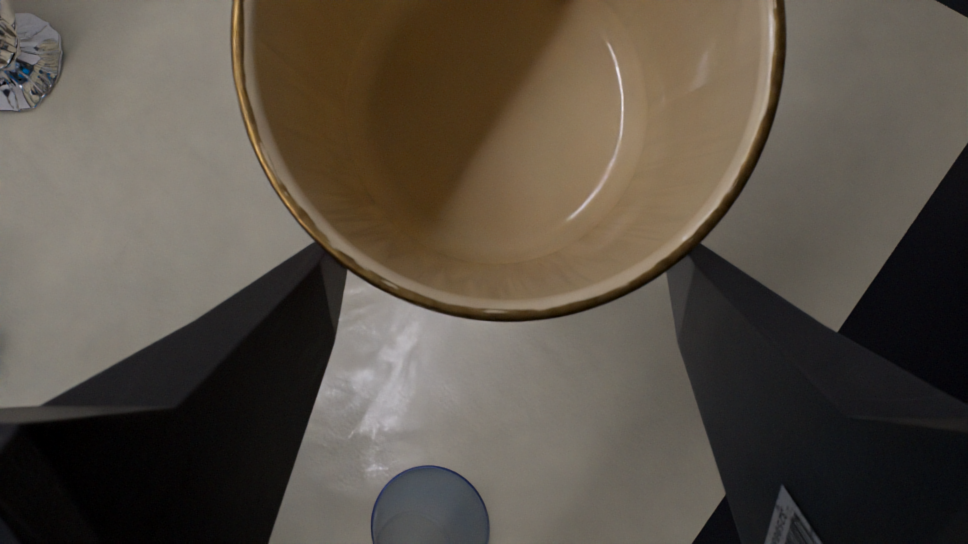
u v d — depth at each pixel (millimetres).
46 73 439
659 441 374
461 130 163
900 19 378
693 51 122
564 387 383
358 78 159
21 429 54
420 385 394
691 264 111
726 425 103
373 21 154
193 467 80
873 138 374
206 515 84
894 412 73
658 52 141
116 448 66
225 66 428
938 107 371
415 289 96
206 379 81
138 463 69
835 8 383
